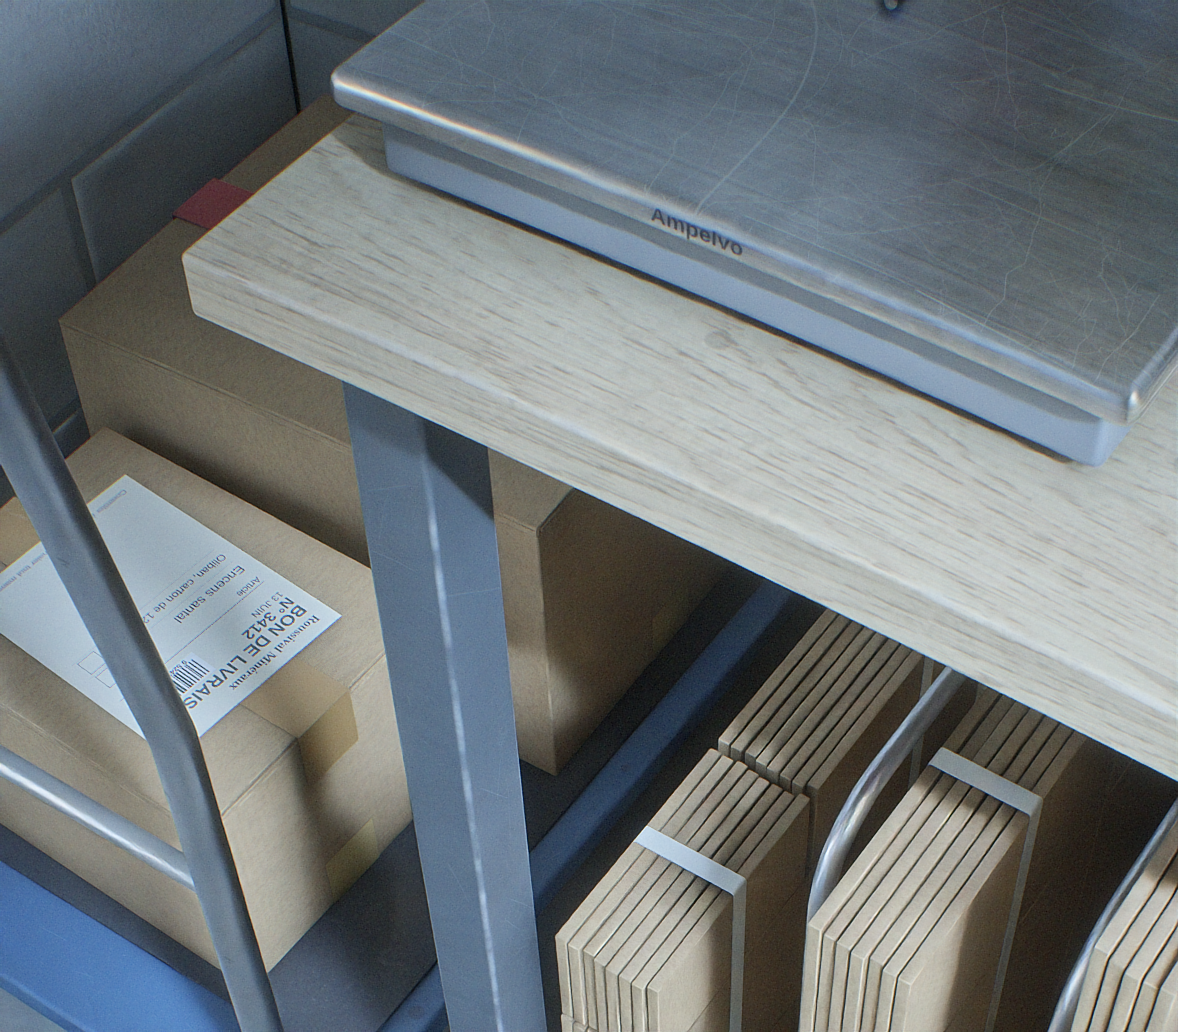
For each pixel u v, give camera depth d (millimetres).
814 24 738
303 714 1359
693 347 729
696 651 1618
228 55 1643
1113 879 1331
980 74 723
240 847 1362
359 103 728
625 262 736
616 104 712
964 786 1044
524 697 1501
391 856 1525
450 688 963
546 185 727
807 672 1250
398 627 949
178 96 1619
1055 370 648
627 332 733
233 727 1356
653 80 720
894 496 692
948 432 708
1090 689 661
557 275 748
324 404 1405
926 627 684
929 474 698
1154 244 675
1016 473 698
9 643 1394
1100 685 657
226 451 1469
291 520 1491
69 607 1406
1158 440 707
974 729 1065
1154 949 891
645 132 704
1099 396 645
